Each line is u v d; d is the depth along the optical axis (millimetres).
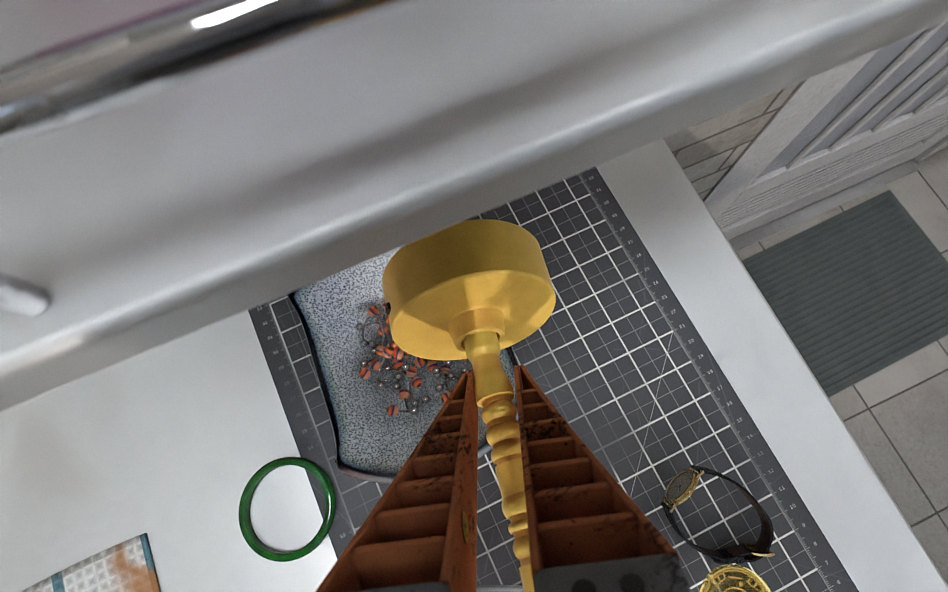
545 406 165
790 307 1269
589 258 398
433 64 83
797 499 345
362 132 79
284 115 80
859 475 352
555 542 112
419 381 354
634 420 362
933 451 1169
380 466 305
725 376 370
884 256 1300
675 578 93
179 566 344
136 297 72
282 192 76
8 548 349
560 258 398
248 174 77
